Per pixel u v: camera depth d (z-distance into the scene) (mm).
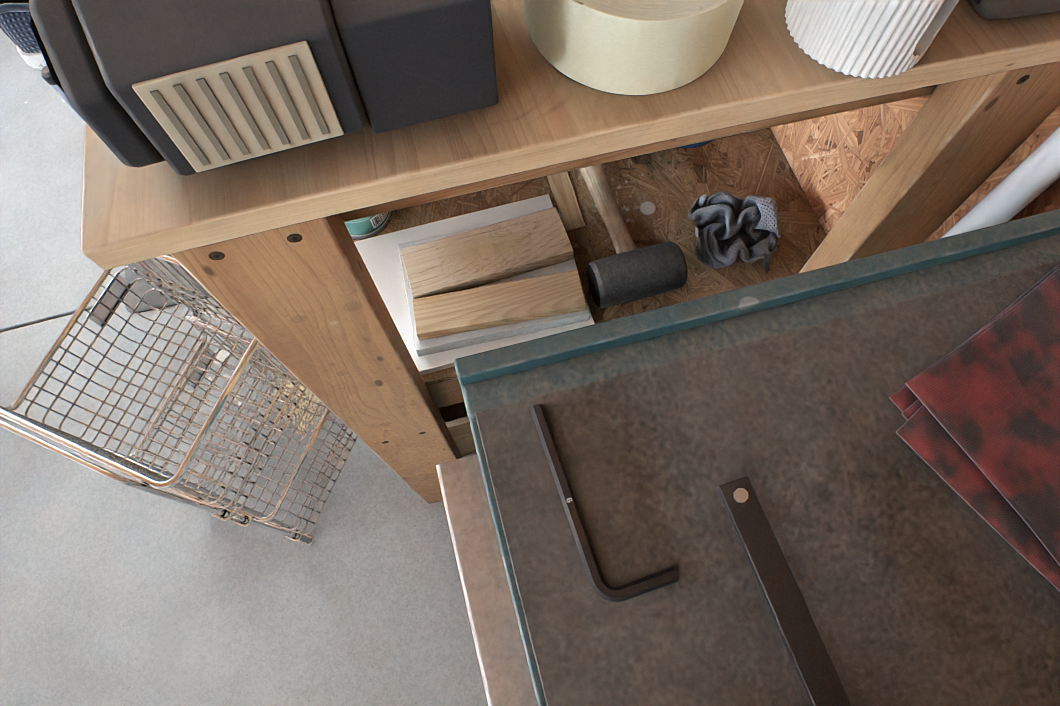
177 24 227
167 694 1047
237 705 1042
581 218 800
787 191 819
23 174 1460
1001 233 363
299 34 237
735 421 336
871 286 366
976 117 435
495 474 327
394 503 1167
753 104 328
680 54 302
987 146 478
